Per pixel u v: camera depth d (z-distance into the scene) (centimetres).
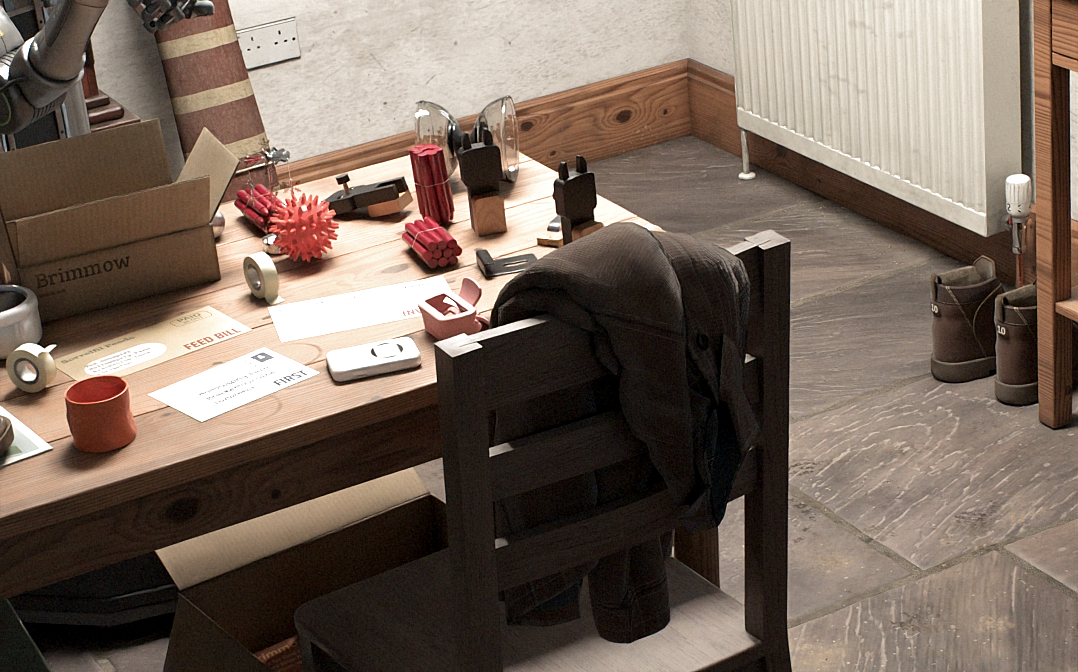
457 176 331.1
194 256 302.1
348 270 303.4
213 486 267.3
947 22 441.6
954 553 372.6
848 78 476.4
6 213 309.1
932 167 459.0
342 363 273.6
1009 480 392.4
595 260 232.7
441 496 406.8
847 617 358.5
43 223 289.0
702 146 552.6
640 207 521.3
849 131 482.5
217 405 269.8
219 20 466.2
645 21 546.9
